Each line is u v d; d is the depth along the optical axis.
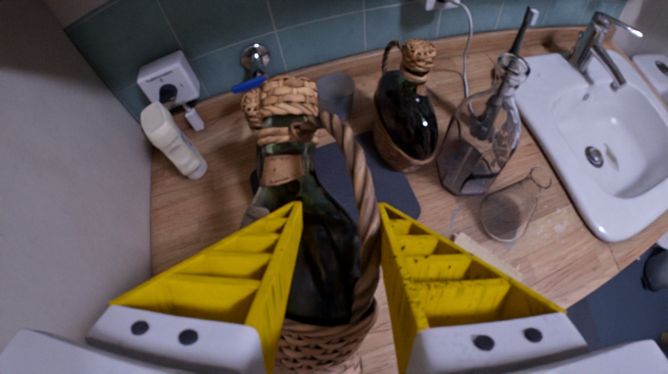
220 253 0.092
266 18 0.423
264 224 0.119
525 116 0.476
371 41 0.514
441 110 0.513
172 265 0.436
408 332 0.067
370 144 0.490
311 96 0.186
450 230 0.418
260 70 0.448
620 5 0.489
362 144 0.491
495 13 0.501
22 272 0.193
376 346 0.361
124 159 0.444
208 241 0.448
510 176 0.444
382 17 0.472
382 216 0.123
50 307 0.216
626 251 0.358
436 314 0.077
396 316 0.082
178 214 0.475
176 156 0.423
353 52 0.528
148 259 0.442
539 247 0.389
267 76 0.478
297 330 0.135
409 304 0.069
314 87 0.189
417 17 0.486
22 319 0.174
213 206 0.474
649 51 0.688
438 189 0.448
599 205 0.383
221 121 0.554
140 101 0.475
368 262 0.119
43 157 0.258
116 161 0.419
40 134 0.256
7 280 0.171
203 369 0.051
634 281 1.060
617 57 0.534
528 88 0.499
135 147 0.489
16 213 0.203
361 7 0.447
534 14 0.267
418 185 0.454
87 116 0.358
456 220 0.423
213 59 0.458
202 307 0.079
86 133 0.351
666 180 0.379
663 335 0.872
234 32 0.427
